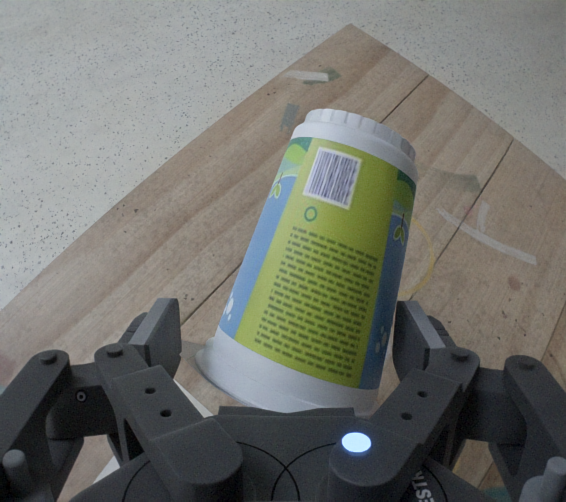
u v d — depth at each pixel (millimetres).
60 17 1661
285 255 148
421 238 294
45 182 1247
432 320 152
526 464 93
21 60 1522
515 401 103
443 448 97
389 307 155
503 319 269
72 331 248
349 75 368
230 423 94
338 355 142
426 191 313
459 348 118
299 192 151
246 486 76
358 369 146
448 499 72
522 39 1799
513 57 1714
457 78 1594
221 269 274
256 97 347
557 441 81
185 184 303
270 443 88
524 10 1943
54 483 97
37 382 102
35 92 1434
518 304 275
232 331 153
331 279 143
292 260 146
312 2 1762
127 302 259
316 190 148
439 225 300
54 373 106
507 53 1723
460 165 328
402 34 1700
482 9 1883
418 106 356
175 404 89
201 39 1597
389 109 351
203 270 273
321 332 141
